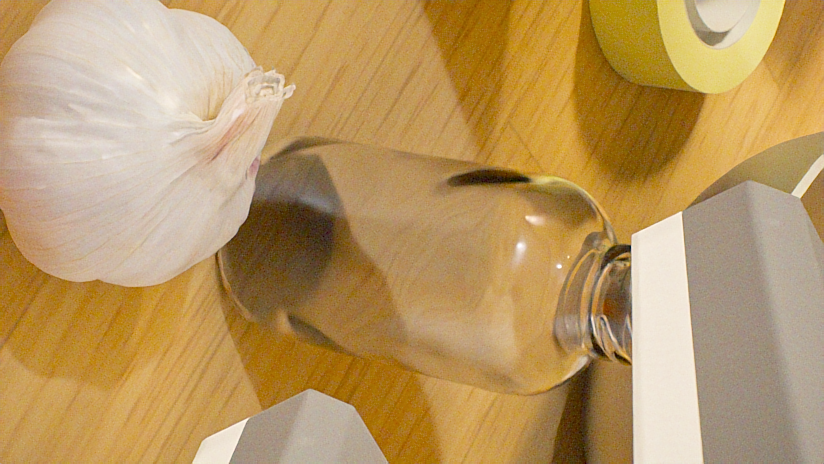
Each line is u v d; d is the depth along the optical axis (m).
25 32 0.363
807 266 0.103
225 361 0.411
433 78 0.446
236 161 0.339
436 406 0.463
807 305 0.098
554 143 0.482
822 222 0.538
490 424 0.478
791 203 0.113
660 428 0.090
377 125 0.435
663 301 0.104
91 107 0.333
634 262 0.112
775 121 0.552
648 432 0.090
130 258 0.345
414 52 0.440
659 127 0.513
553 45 0.476
